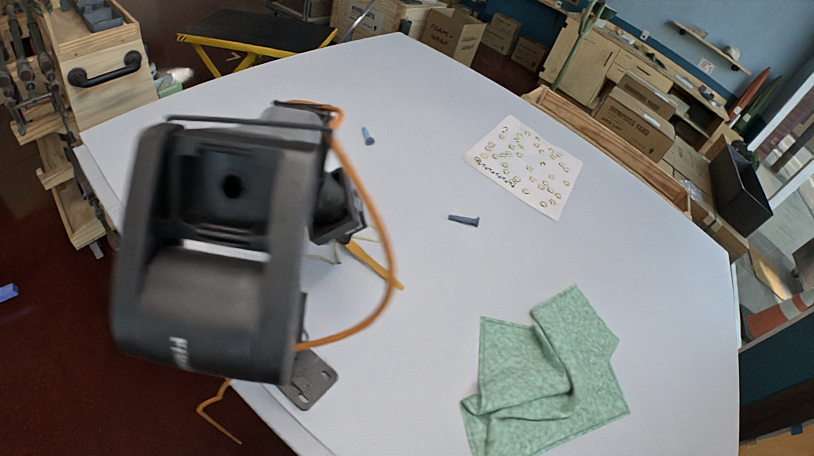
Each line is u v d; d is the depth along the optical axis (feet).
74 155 3.336
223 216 0.593
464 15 9.294
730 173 5.156
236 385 1.464
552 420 1.678
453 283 2.145
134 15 9.254
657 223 3.280
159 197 0.543
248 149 0.512
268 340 0.476
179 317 0.451
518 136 3.501
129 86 3.124
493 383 1.719
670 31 9.563
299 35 5.265
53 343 3.210
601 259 2.645
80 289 3.749
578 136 4.033
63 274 3.779
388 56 4.096
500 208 2.715
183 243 0.600
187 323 0.452
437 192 2.648
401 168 2.727
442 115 3.426
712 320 2.535
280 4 10.326
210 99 2.757
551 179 3.172
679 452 1.661
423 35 9.274
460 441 1.533
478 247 2.389
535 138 3.567
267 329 0.476
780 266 9.417
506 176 2.999
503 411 1.600
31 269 3.639
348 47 4.026
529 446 1.528
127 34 2.752
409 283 2.070
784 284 8.669
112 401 3.094
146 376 3.410
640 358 2.088
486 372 1.791
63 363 3.124
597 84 10.690
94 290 3.813
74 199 4.052
